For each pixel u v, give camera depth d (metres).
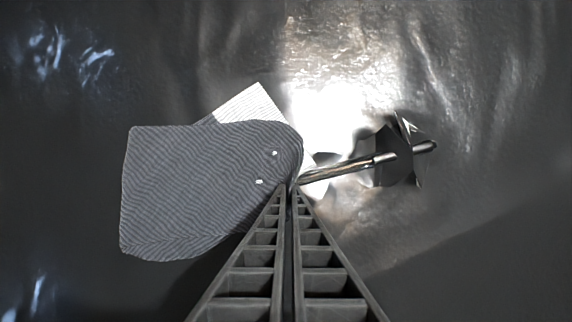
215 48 0.193
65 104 0.187
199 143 0.183
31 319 0.180
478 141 0.198
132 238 0.173
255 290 0.084
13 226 0.182
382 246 0.191
